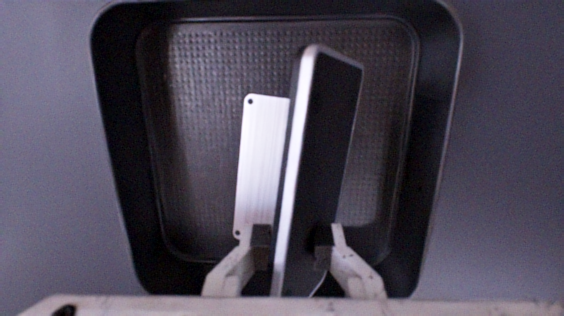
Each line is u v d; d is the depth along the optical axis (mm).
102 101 201
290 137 108
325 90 114
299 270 138
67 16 238
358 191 270
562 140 245
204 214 288
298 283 141
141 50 242
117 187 221
